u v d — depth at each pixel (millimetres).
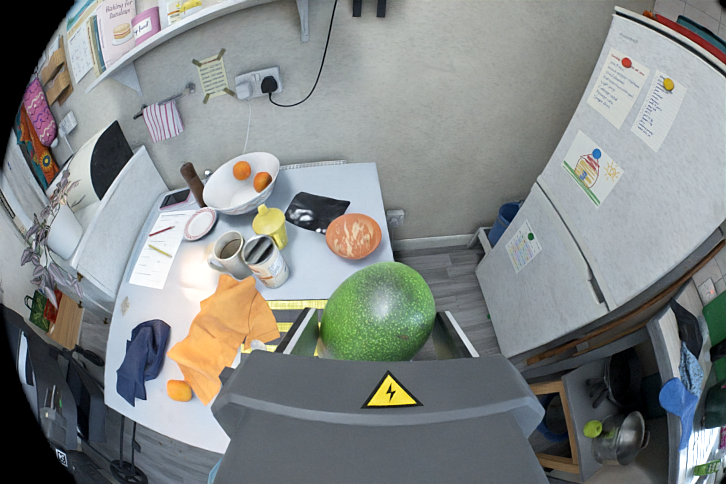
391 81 655
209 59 417
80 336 550
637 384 541
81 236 241
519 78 665
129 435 397
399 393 58
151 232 519
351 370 66
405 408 53
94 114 261
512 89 706
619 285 454
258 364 61
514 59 601
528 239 873
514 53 581
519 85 690
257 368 59
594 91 427
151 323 357
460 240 1504
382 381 62
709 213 169
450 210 1260
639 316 727
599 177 499
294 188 678
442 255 1488
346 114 729
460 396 57
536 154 993
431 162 971
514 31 509
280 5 368
